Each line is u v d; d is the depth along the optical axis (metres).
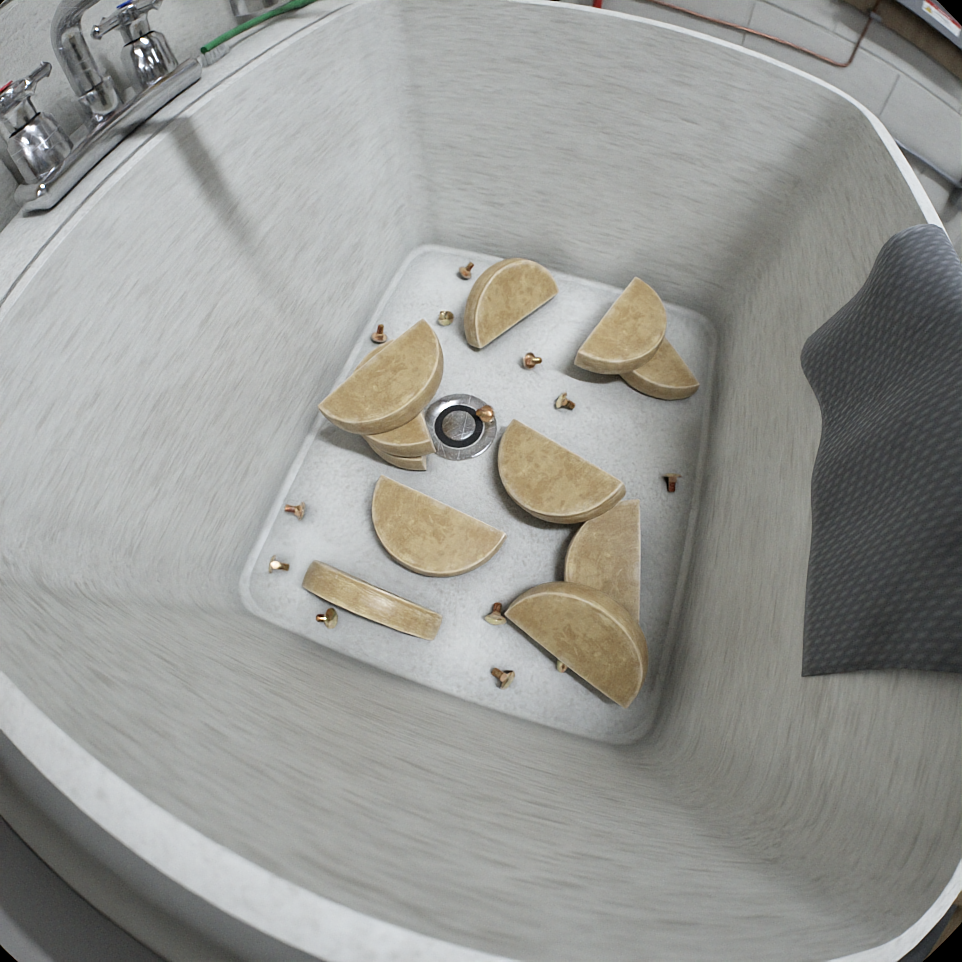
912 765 0.115
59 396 0.202
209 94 0.223
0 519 0.177
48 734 0.090
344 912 0.078
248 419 0.378
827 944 0.069
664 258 0.485
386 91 0.386
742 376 0.420
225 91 0.227
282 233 0.343
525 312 0.516
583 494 0.386
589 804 0.199
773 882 0.123
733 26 0.660
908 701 0.134
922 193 0.185
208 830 0.088
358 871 0.097
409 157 0.465
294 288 0.383
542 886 0.112
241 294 0.323
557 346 0.519
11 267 0.169
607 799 0.212
